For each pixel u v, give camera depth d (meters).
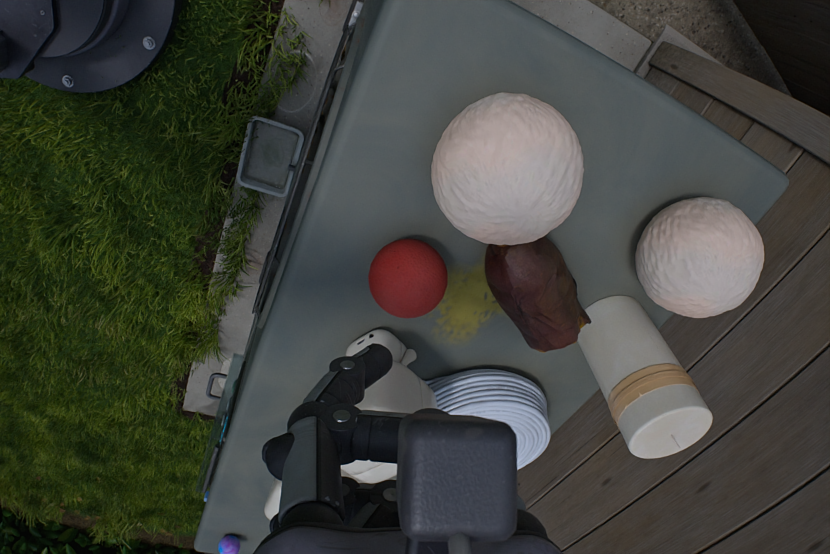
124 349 1.455
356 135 0.343
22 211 1.079
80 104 0.982
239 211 1.144
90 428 1.655
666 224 0.361
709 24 0.975
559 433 0.955
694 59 0.871
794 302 0.586
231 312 1.375
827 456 0.485
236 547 0.714
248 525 0.714
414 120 0.340
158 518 2.170
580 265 0.437
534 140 0.269
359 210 0.382
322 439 0.155
